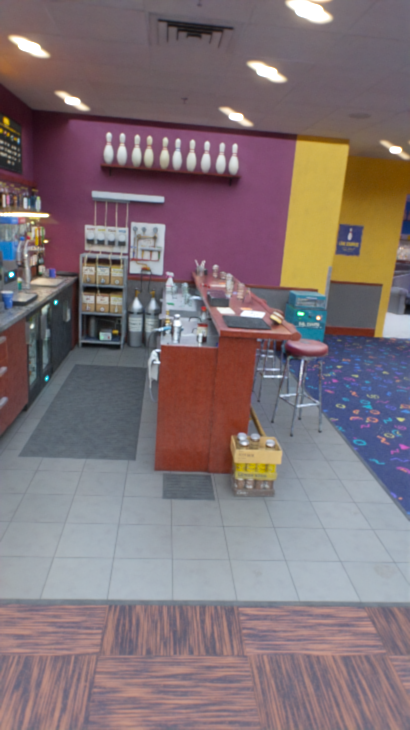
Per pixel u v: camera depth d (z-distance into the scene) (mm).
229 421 3491
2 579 2417
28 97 5601
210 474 3576
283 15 2921
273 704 1890
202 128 6429
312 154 6612
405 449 4250
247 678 1990
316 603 2414
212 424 3487
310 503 3297
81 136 6351
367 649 2173
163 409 3443
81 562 2576
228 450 3551
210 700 1886
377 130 5930
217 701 1885
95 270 6512
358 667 2079
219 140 6482
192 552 2720
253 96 4806
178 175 6562
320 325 6728
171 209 6671
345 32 3115
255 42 3387
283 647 2150
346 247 8374
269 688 1954
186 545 2775
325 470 3768
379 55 3451
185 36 3351
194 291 6689
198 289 5452
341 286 8552
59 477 3380
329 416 4873
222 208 6715
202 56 3759
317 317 6691
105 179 6510
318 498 3367
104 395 4957
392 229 8352
